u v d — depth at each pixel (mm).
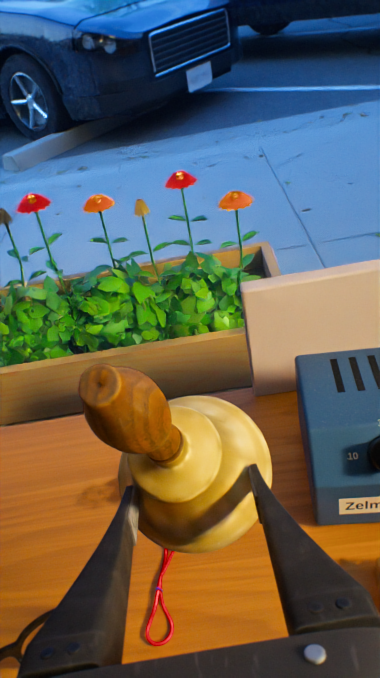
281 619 411
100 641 185
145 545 480
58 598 453
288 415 578
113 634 197
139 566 464
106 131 4679
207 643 405
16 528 517
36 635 192
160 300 1088
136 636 418
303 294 541
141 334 1118
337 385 479
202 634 411
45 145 4291
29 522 520
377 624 174
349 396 467
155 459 234
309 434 444
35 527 514
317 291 540
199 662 162
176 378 1081
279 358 581
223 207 992
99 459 571
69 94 4148
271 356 579
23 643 390
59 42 3931
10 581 473
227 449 270
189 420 261
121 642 205
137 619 428
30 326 1102
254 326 558
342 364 501
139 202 986
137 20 4008
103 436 178
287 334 565
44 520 519
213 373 1079
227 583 440
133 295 1114
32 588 464
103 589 209
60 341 1131
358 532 457
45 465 577
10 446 609
